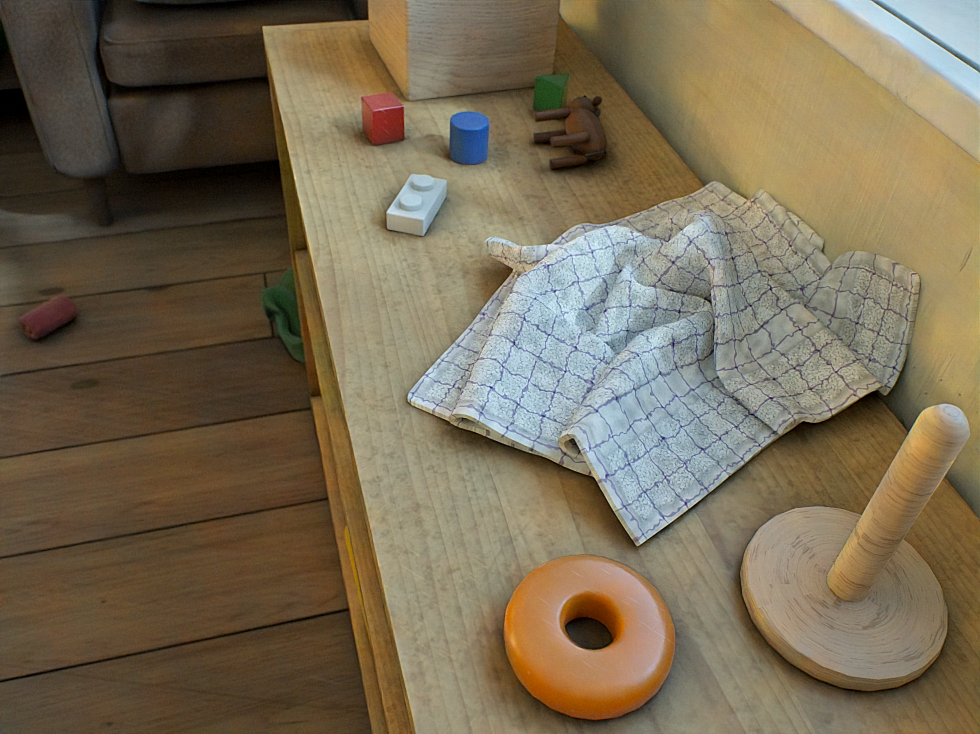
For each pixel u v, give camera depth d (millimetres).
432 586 462
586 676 404
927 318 563
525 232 708
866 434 562
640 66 912
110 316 1565
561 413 539
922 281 562
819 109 637
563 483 519
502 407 533
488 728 408
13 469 1300
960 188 518
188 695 1061
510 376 544
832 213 642
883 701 427
